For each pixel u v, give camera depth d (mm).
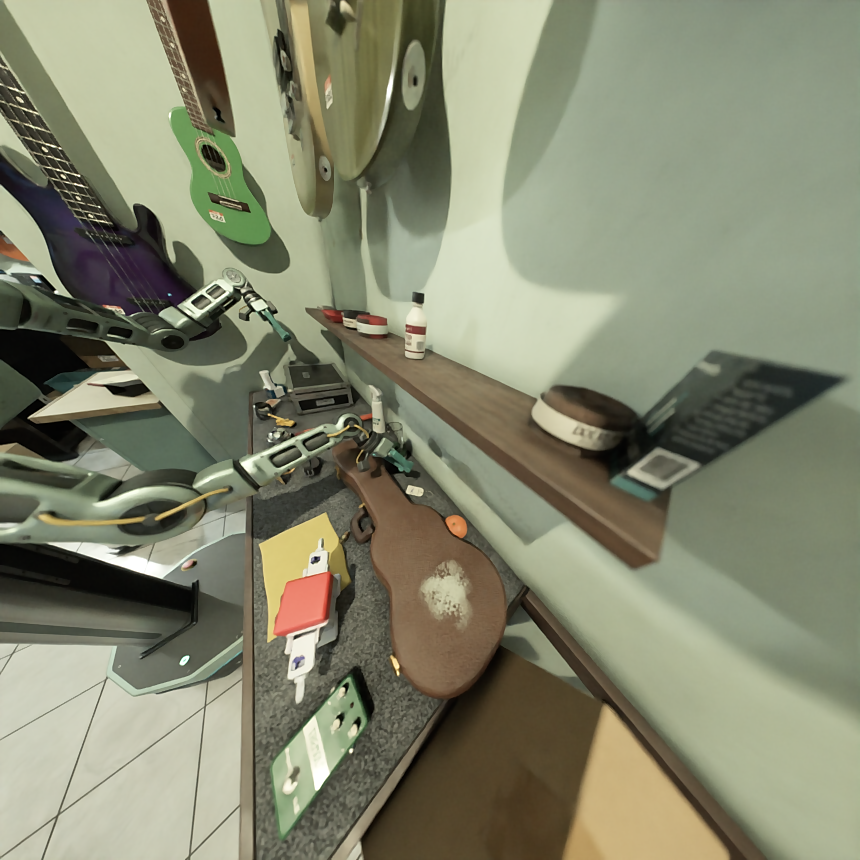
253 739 266
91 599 456
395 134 236
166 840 514
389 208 448
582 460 184
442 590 351
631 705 314
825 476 144
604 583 307
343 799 242
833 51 107
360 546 486
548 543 373
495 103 234
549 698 174
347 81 253
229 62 555
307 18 321
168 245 661
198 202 598
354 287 754
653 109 155
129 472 1371
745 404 101
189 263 705
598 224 197
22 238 527
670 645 259
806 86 114
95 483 234
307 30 323
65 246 511
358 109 252
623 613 297
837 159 113
